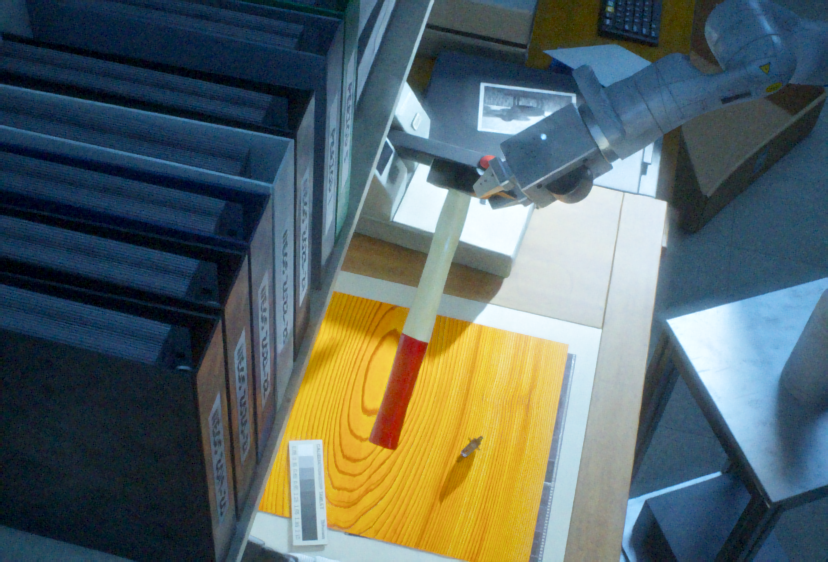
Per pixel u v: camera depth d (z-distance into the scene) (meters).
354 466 1.710
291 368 1.129
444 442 1.746
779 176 3.423
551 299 1.923
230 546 1.020
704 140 3.482
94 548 1.006
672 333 2.049
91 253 0.835
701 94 1.245
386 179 1.876
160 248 0.852
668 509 2.449
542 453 1.747
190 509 0.913
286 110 0.967
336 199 1.178
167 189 0.877
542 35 2.552
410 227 1.920
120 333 0.797
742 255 3.227
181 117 0.930
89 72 0.948
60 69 0.946
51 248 0.835
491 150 2.201
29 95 0.926
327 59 0.972
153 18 0.991
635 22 2.572
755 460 1.901
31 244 0.836
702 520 2.439
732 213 3.319
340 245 1.235
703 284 3.154
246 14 1.002
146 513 0.935
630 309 1.923
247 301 0.877
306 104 0.936
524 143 1.296
